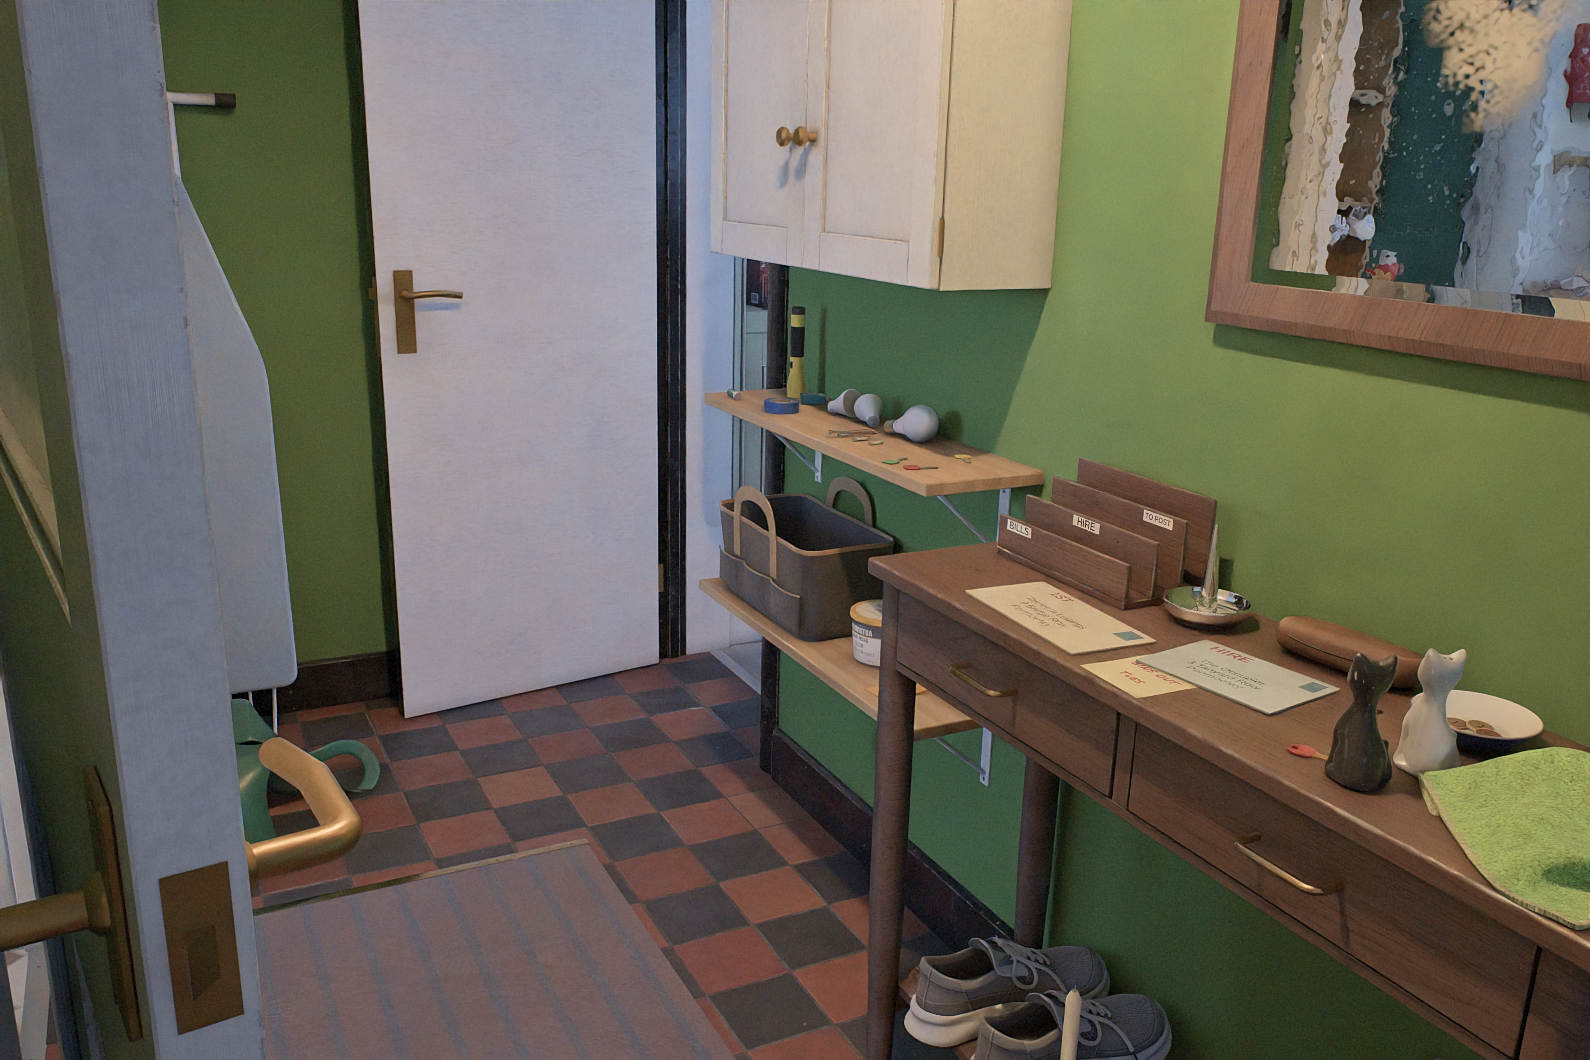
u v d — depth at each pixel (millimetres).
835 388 2406
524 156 2890
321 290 2890
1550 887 913
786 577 2223
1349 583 1411
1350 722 1066
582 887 2366
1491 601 1263
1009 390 1926
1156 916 1754
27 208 427
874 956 1814
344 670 3118
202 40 2661
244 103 2725
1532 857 923
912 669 1636
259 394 2735
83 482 414
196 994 466
